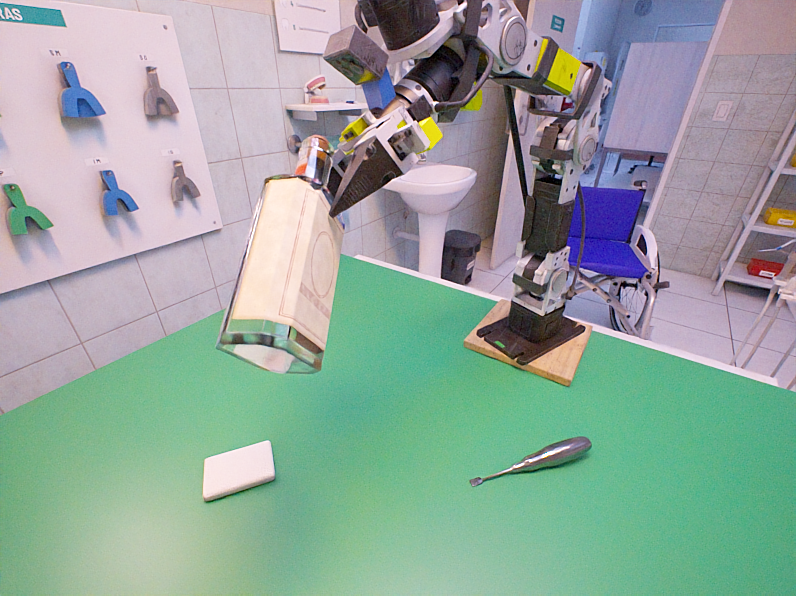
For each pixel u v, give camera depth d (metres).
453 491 0.508
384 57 0.338
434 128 0.337
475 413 0.628
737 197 2.537
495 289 2.602
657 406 0.649
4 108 0.768
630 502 0.499
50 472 0.521
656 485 0.521
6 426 0.587
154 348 0.762
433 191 1.670
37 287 0.911
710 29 7.015
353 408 0.632
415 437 0.583
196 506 0.484
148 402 0.636
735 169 2.483
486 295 0.982
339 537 0.454
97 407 0.624
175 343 0.777
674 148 2.613
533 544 0.451
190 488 0.505
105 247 0.987
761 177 2.409
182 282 1.206
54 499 0.488
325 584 0.411
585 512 0.486
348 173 0.326
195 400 0.642
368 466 0.538
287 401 0.643
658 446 0.577
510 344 0.749
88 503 0.484
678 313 2.371
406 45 0.351
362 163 0.310
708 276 2.816
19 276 0.865
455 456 0.555
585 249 1.876
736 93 2.333
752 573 0.428
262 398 0.648
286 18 1.222
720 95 2.376
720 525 0.475
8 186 0.778
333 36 0.335
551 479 0.526
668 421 0.620
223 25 1.078
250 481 0.501
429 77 0.374
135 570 0.420
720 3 5.734
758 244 2.579
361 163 0.310
